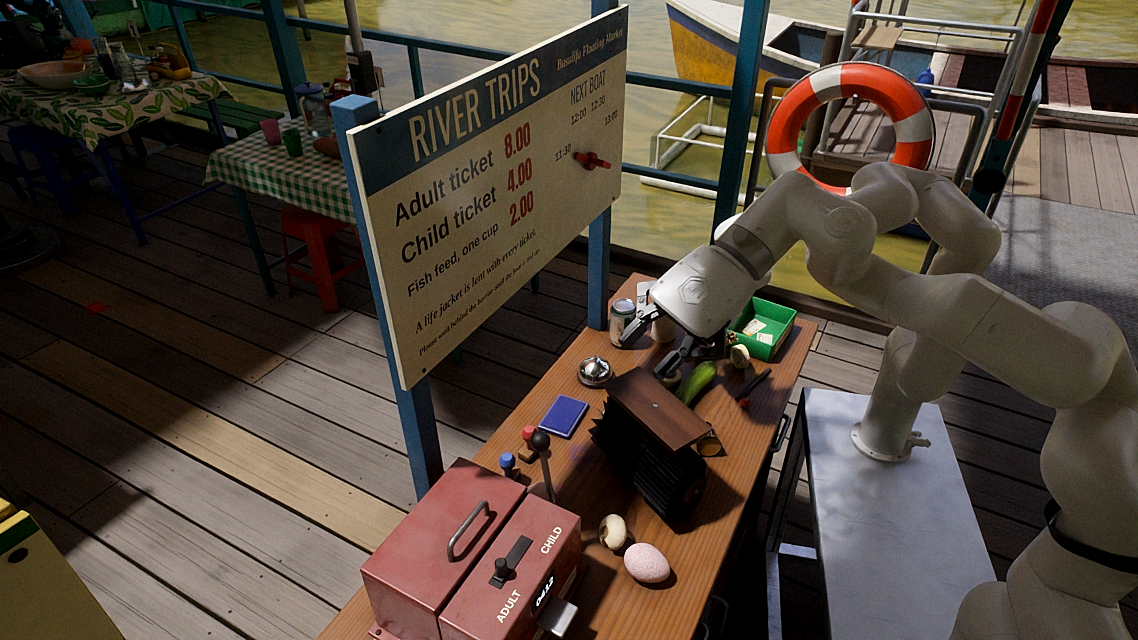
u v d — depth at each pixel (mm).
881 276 859
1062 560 765
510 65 996
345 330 3075
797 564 2107
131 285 3378
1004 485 2357
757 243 818
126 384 2789
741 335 1596
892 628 1167
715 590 1948
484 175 1014
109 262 3554
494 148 1018
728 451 1373
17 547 577
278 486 2358
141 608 2000
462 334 1085
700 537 1210
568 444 1387
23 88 3511
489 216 1057
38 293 3321
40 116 3394
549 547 1022
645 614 1095
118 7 8912
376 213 830
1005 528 2215
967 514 1356
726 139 2832
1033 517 2251
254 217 3952
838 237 774
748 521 2137
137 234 3638
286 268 3182
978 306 722
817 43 6998
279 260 3282
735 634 1928
